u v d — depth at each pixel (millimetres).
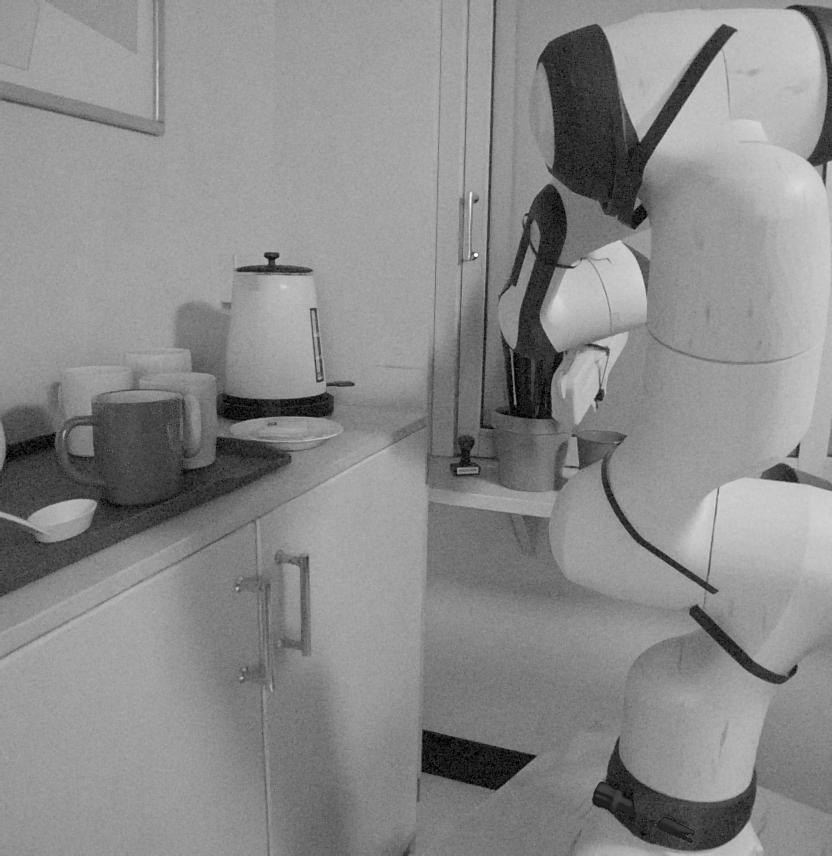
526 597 1379
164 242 1142
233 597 665
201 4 1160
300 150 1392
